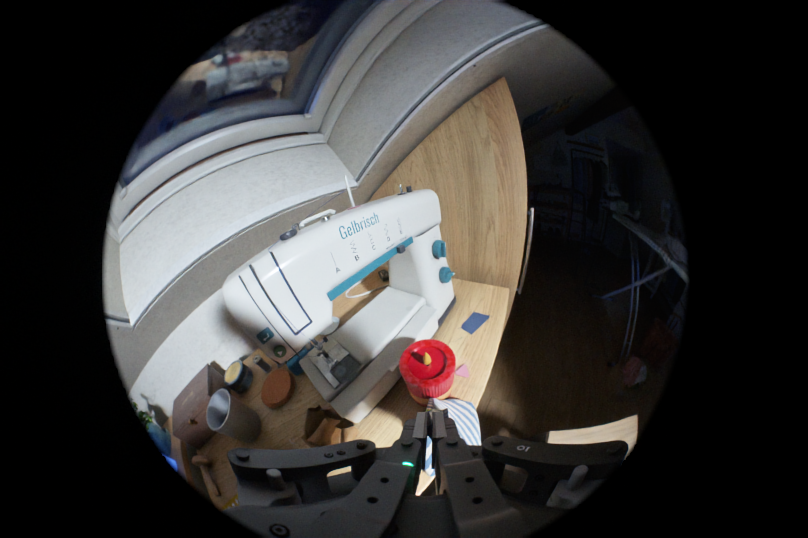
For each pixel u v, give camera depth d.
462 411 0.169
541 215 2.084
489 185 0.342
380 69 0.201
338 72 0.201
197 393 0.130
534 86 0.157
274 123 0.254
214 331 0.289
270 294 0.129
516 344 0.918
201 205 0.179
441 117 0.296
